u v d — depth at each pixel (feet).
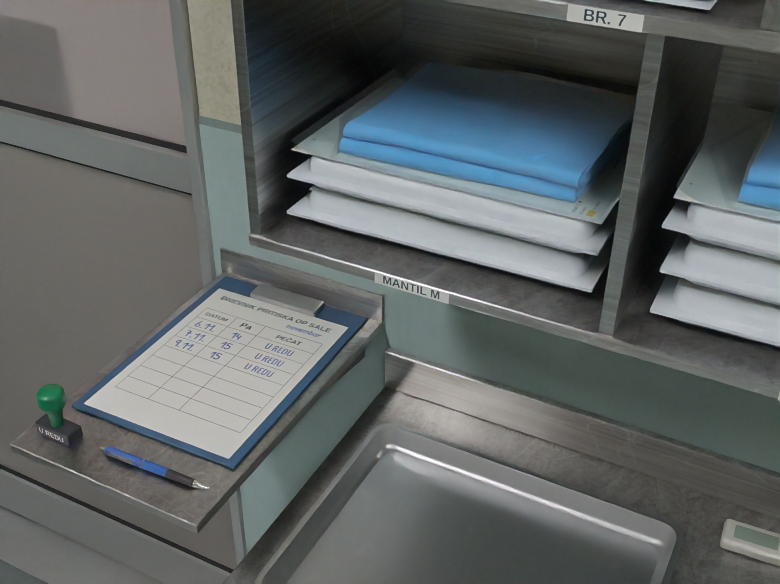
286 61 2.688
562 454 3.846
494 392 3.906
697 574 3.344
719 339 2.398
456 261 2.701
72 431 3.379
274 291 4.154
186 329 3.962
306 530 3.409
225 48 3.723
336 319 4.033
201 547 6.487
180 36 3.765
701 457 3.580
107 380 3.681
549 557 3.390
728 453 3.564
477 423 3.998
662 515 3.575
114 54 4.608
